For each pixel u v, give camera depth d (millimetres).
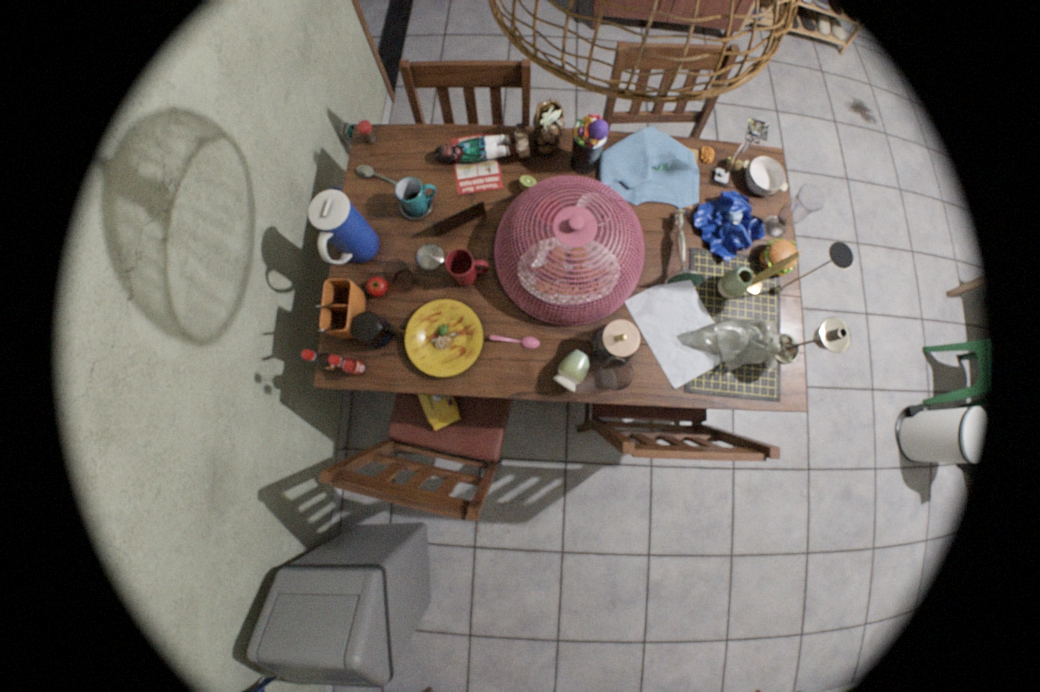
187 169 871
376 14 2334
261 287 1214
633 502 1851
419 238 1272
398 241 1271
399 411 1470
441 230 1246
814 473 1860
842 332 980
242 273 1119
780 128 2173
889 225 2073
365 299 1232
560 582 1798
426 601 1692
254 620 1175
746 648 1730
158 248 814
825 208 2088
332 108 1548
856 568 1777
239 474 1136
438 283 1247
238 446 1132
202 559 966
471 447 1447
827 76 2246
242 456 1151
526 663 1736
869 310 1991
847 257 934
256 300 1194
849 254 936
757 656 1721
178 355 897
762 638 1737
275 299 1293
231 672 1024
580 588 1791
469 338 1207
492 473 1329
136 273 760
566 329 1220
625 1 2060
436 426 1429
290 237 1353
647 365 1200
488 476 1286
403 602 1392
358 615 1082
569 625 1764
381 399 1939
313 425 1583
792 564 1791
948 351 1950
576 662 1735
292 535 1430
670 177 1293
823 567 1784
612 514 1844
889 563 1774
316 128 1447
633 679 1717
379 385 1197
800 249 2048
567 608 1776
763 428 1899
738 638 1739
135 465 769
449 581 1800
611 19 2305
